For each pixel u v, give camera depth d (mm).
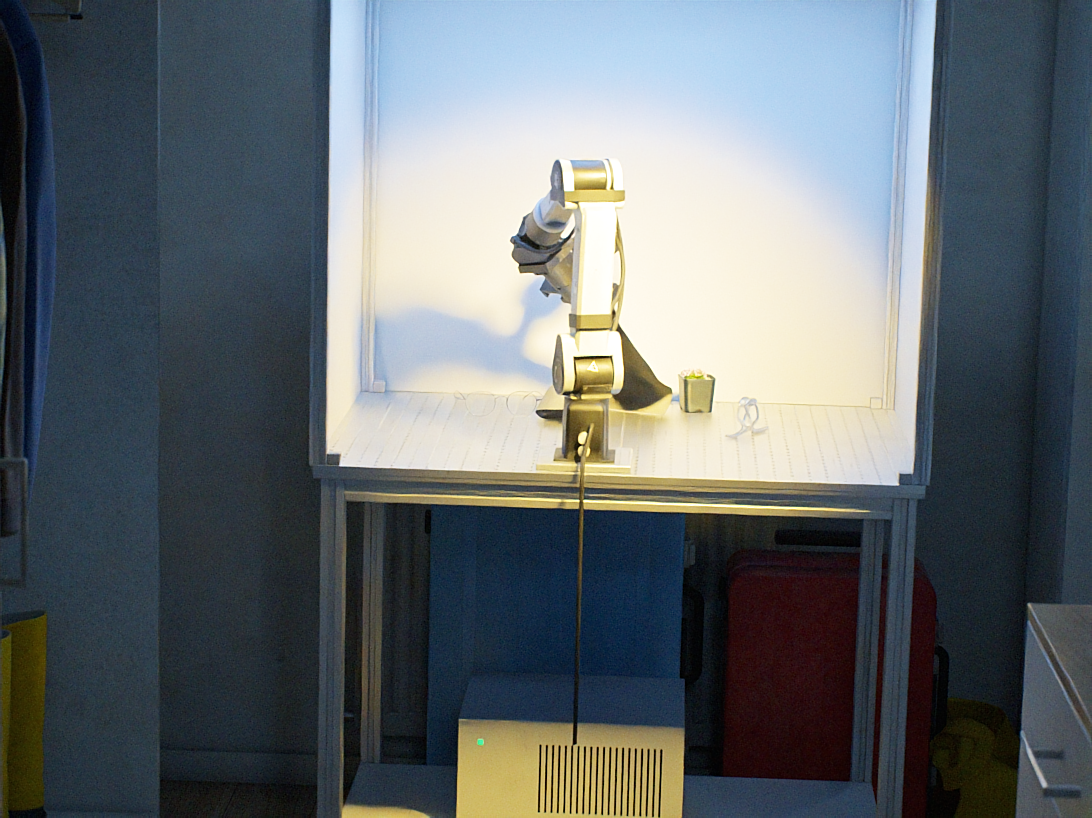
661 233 4647
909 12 4545
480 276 4674
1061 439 4876
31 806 4074
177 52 5166
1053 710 3023
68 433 4123
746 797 4651
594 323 4088
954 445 5240
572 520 4846
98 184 4056
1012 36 5104
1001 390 5219
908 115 4568
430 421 4452
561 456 4121
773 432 4433
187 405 5282
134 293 4082
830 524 5276
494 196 4650
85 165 4052
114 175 4053
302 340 5252
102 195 4059
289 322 5247
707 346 4677
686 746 5002
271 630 5353
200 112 5184
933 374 4024
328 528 4118
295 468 5295
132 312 4088
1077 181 4786
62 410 4117
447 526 4856
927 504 5262
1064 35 4989
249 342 5256
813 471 4135
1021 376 5213
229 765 5390
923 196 4244
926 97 4249
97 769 4212
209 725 5390
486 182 4646
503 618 4882
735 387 4686
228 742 5395
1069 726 2910
